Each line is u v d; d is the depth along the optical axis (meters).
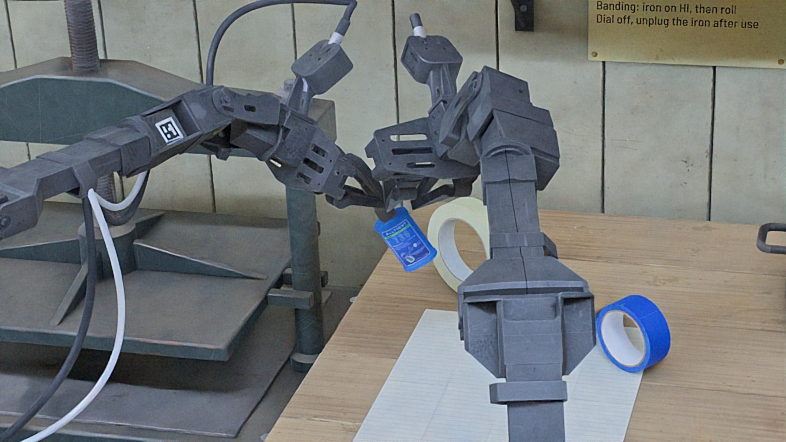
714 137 2.144
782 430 1.705
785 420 1.721
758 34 2.071
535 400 1.247
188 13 2.270
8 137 1.999
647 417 1.736
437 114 1.617
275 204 2.355
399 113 2.248
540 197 2.242
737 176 2.157
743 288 1.986
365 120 2.265
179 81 1.970
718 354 1.848
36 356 2.098
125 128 1.532
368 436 1.724
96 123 1.959
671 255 2.073
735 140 2.139
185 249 2.108
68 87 1.949
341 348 1.895
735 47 2.085
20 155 2.433
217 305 1.966
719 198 2.176
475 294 1.336
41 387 2.028
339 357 1.877
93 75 1.945
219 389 2.003
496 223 1.397
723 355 1.845
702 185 2.175
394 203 1.678
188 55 2.296
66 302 1.966
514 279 1.336
